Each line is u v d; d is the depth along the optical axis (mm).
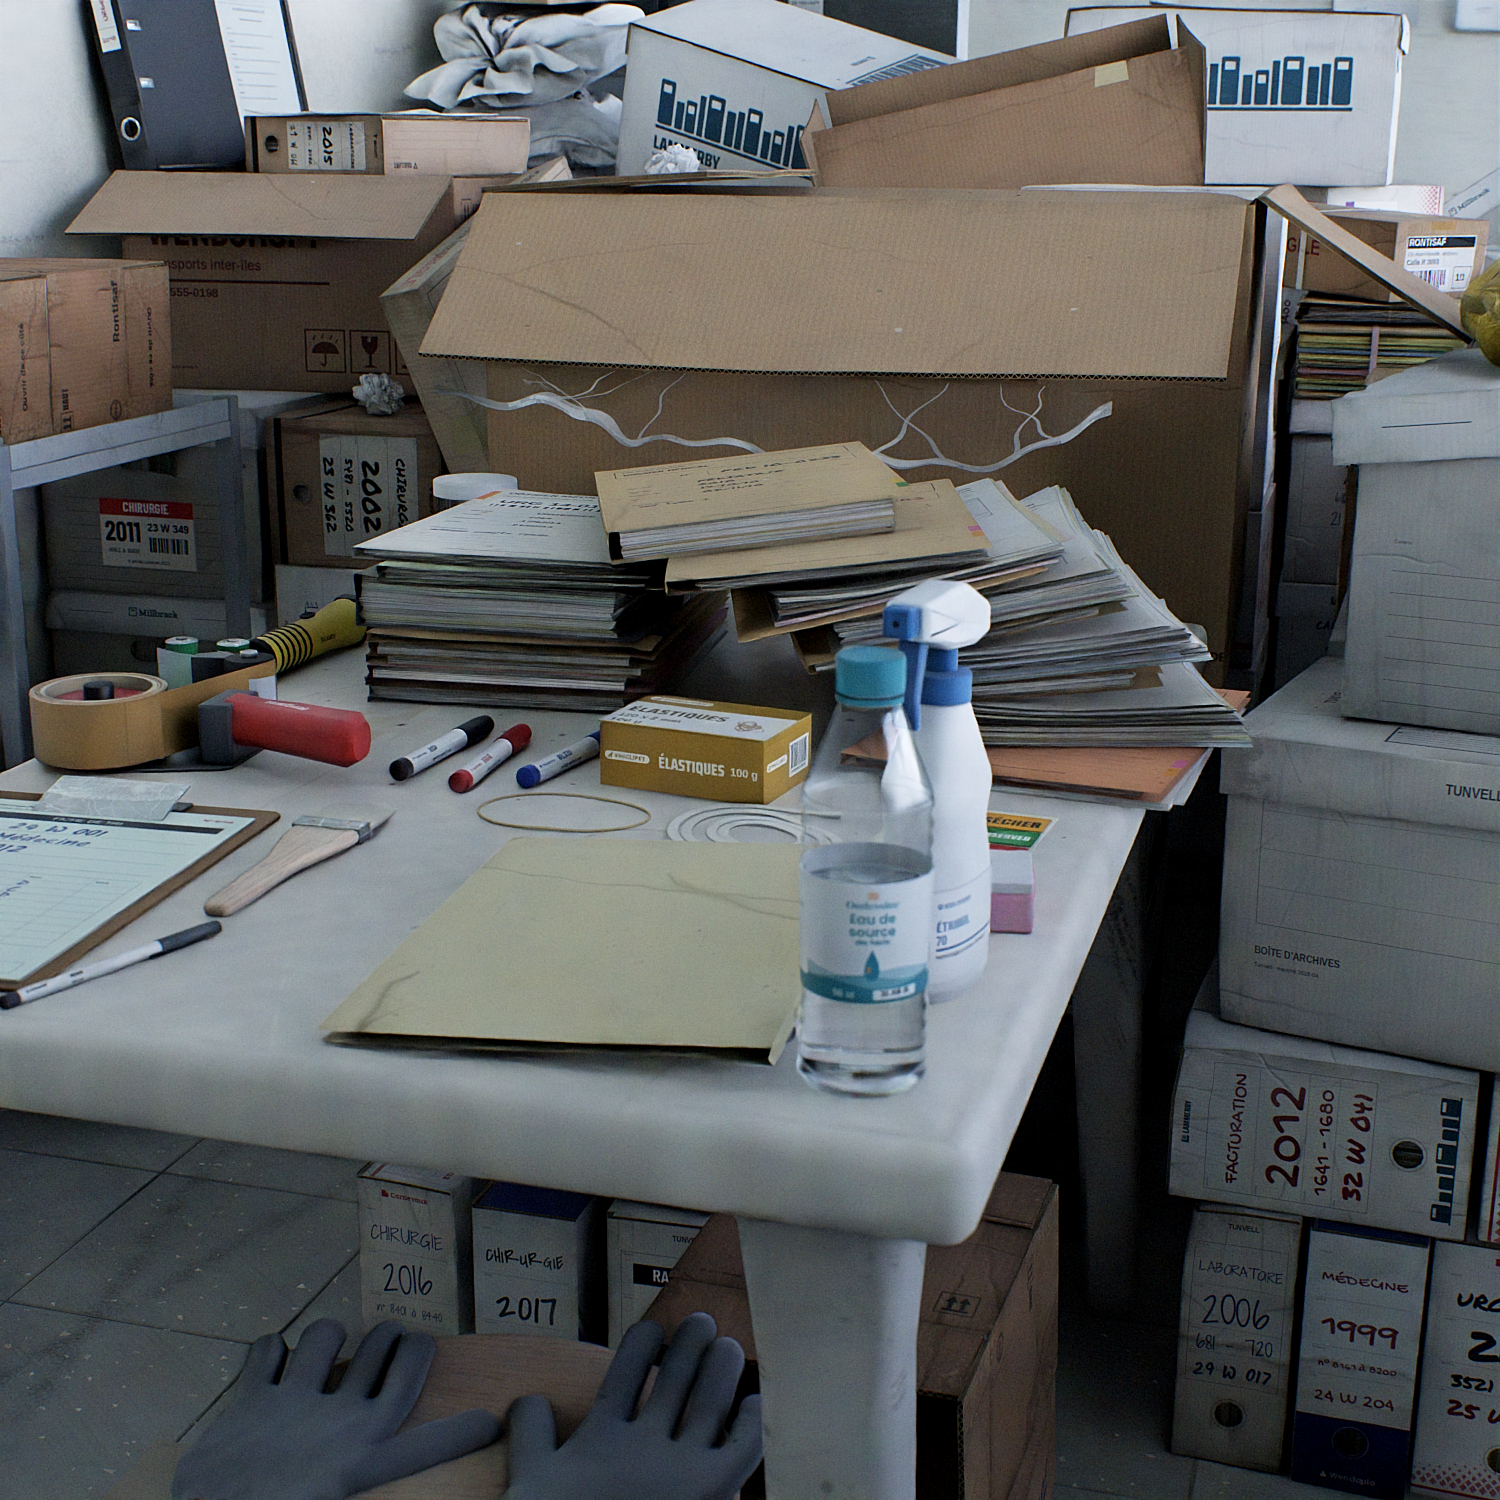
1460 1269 1878
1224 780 1883
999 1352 1539
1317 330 3091
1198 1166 1932
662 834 1444
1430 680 1852
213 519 2987
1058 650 1581
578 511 1928
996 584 1570
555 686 1738
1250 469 2628
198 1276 2301
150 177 3037
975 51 6011
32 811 1464
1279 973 1906
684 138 3688
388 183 2966
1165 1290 2290
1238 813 1890
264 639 1831
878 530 1660
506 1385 1294
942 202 2162
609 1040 1073
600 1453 1204
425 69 4171
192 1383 2105
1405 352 3064
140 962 1214
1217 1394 1974
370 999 1135
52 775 1564
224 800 1509
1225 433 2165
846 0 5137
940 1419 1697
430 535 1806
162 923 1274
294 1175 2526
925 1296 1554
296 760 1607
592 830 1445
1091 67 2993
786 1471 1111
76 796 1474
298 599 2965
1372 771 1817
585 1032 1081
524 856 1361
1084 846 1427
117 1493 1844
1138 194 2590
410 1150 1071
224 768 1579
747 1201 1025
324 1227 2407
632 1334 1274
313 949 1235
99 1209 2443
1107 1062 2139
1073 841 1437
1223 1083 1904
